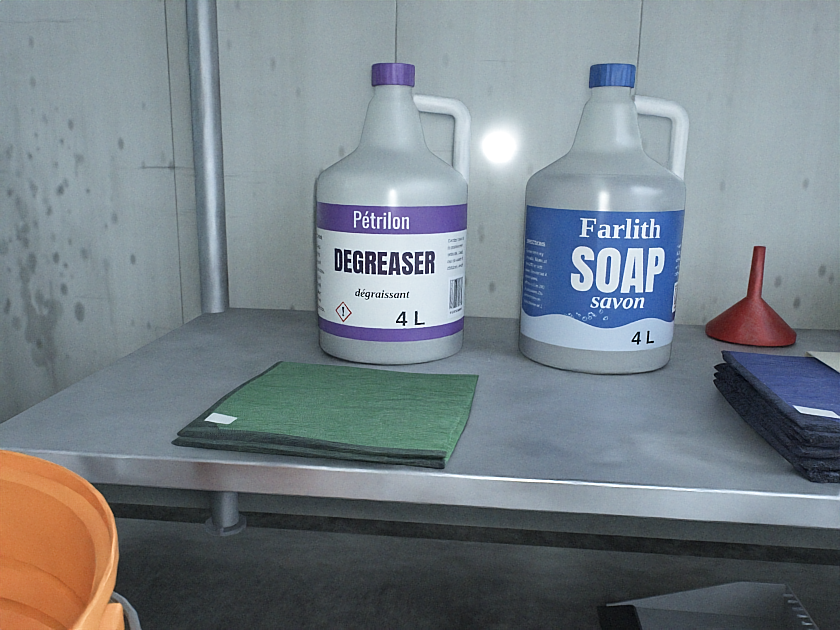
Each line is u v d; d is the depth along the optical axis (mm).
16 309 1060
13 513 381
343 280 720
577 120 923
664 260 693
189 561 952
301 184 977
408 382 648
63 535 360
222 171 930
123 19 954
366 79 939
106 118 985
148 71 965
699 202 929
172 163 990
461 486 486
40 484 372
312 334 849
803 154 904
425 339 728
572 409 611
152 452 511
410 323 718
